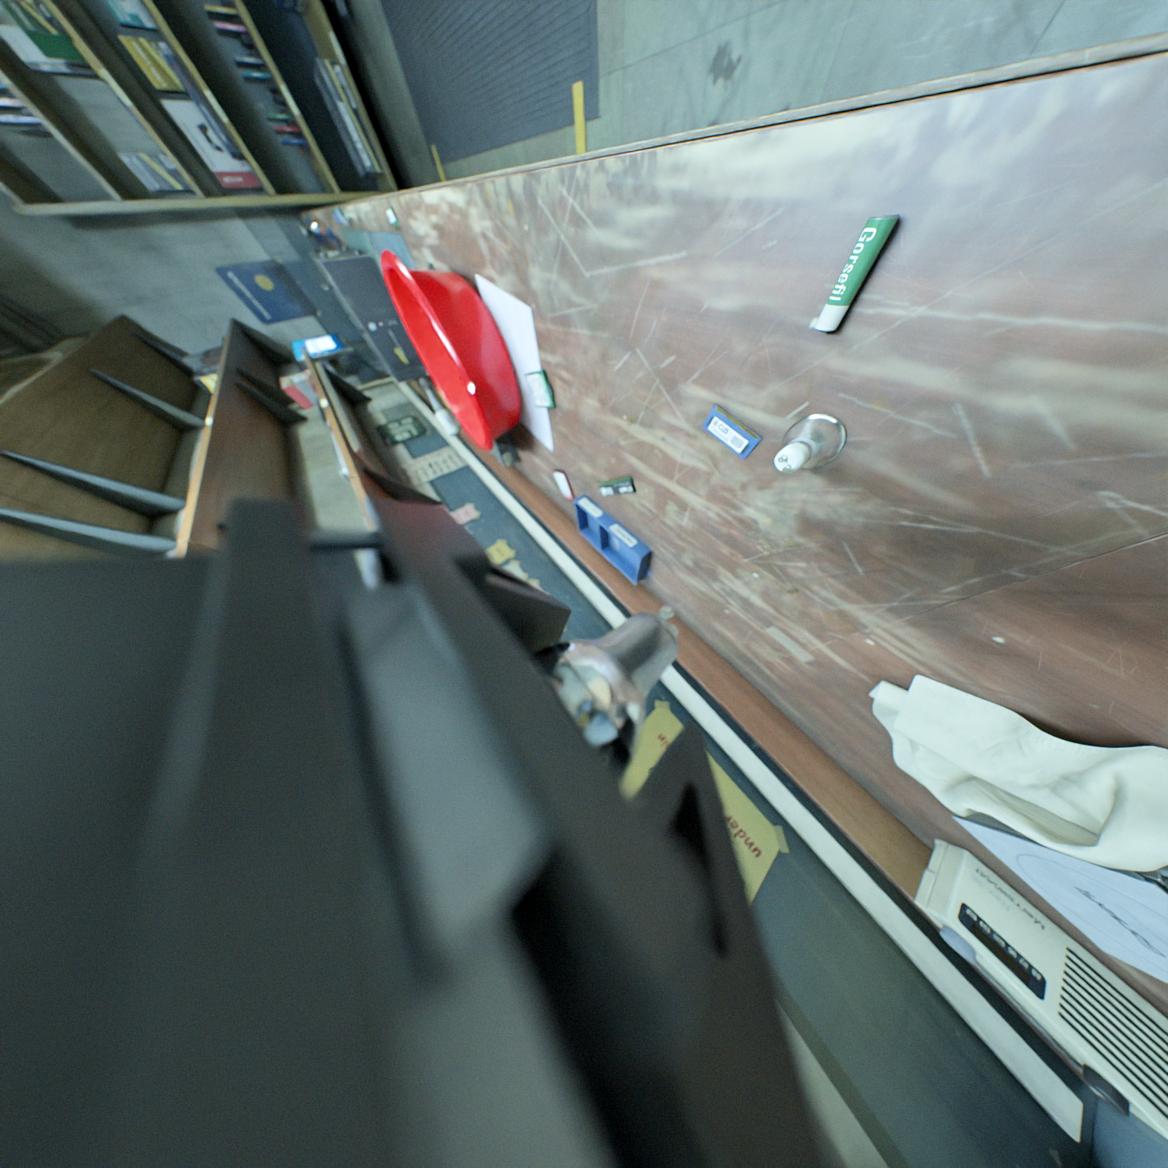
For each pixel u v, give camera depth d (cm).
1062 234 11.4
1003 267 12.8
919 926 39.0
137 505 95.1
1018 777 22.1
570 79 76.3
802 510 27.0
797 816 44.6
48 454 84.3
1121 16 31.7
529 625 7.7
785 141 15.5
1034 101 10.5
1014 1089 31.8
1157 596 14.5
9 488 72.0
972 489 17.5
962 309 14.2
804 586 32.1
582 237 28.7
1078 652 17.9
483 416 56.2
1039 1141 30.0
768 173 16.6
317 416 147.1
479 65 94.4
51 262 141.4
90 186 136.3
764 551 33.8
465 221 42.9
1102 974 29.2
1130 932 23.2
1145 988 27.6
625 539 59.1
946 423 16.7
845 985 36.3
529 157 99.7
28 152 124.9
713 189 18.9
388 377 171.8
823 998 35.8
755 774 48.0
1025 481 15.7
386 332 109.8
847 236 15.7
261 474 93.8
